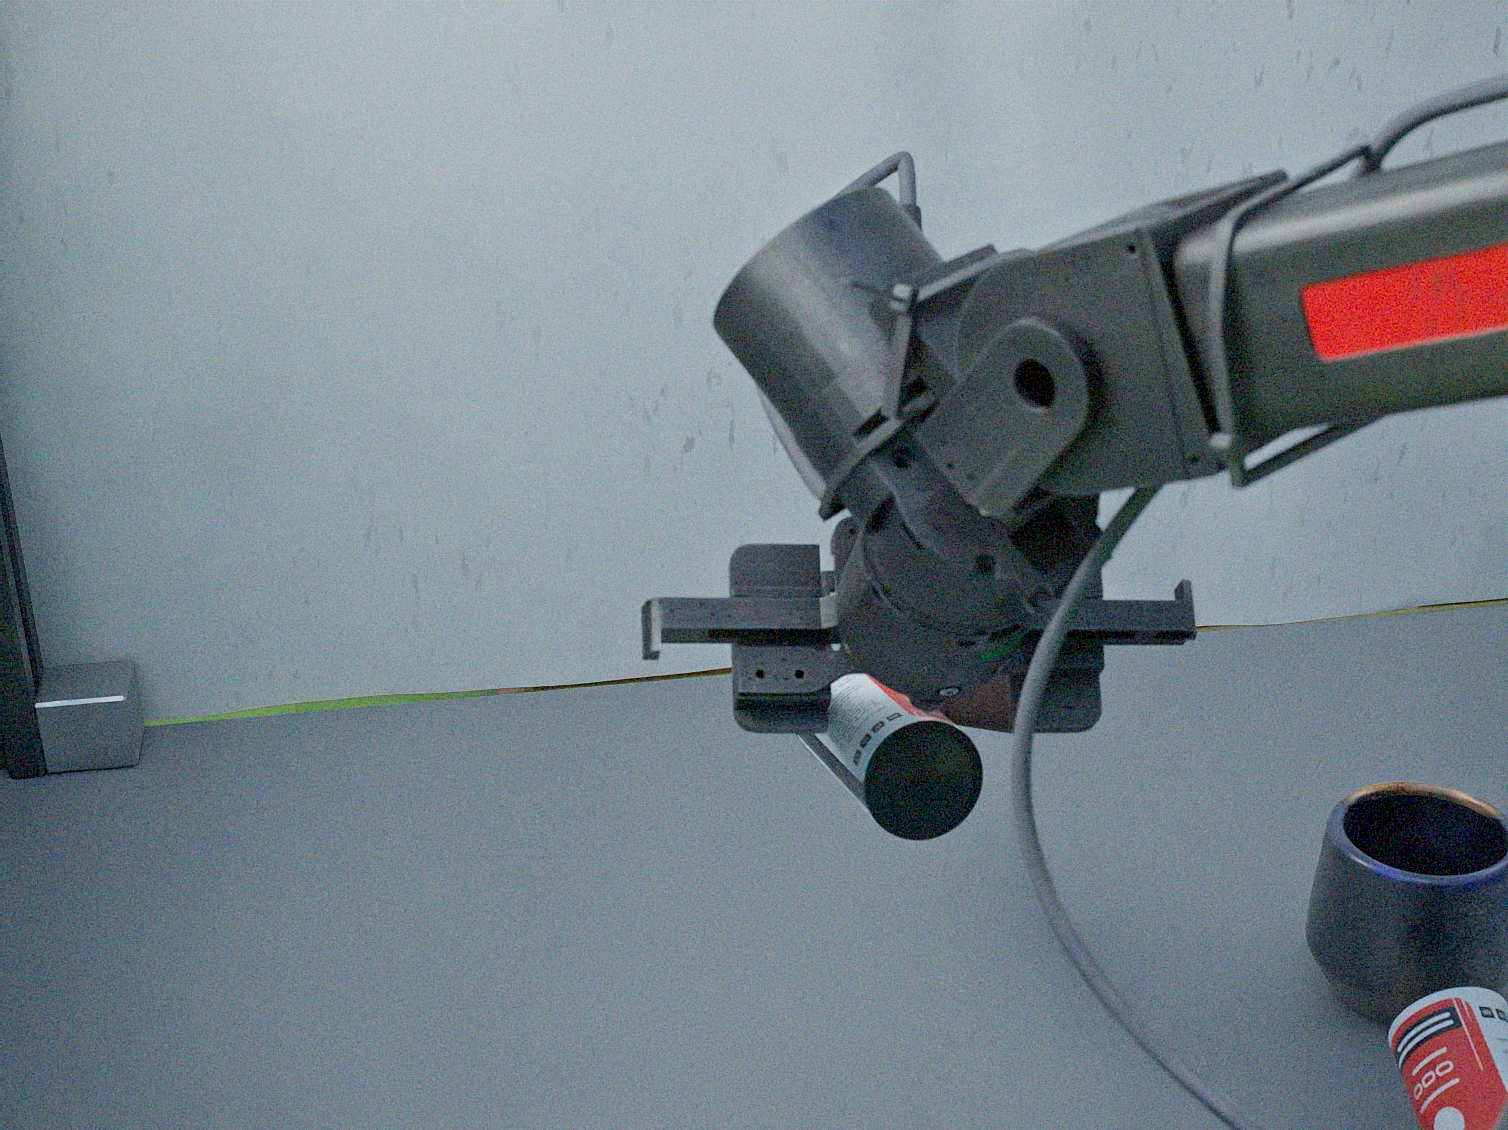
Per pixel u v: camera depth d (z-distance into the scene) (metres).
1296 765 1.010
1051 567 0.613
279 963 0.898
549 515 1.050
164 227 0.969
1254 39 0.999
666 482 1.052
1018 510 0.576
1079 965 0.616
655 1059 0.840
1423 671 1.081
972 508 0.610
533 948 0.903
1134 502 0.593
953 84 0.992
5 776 1.027
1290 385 0.516
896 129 0.994
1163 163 1.018
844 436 0.615
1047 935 0.902
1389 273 0.490
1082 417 0.548
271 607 1.056
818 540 1.076
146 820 0.992
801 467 0.664
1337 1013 0.855
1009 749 1.027
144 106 0.945
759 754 1.029
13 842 0.979
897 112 0.991
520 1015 0.865
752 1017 0.861
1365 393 0.503
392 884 0.944
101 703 1.015
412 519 1.045
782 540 1.075
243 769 1.027
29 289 0.974
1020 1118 0.807
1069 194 1.016
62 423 1.001
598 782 1.011
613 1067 0.837
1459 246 0.475
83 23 0.927
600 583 1.069
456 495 1.041
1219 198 0.545
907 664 0.678
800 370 0.620
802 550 0.738
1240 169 1.025
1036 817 0.978
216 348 0.997
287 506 1.035
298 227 0.980
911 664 0.676
